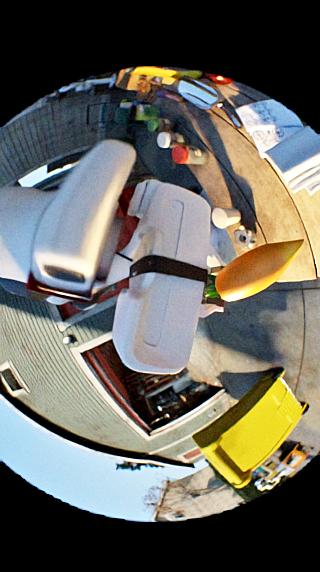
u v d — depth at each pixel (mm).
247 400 1188
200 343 3175
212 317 2300
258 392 1146
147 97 203
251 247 367
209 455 598
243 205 347
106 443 1842
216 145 267
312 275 224
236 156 246
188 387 7073
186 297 132
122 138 1664
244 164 246
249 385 1843
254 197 295
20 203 54
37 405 1512
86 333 1933
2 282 91
